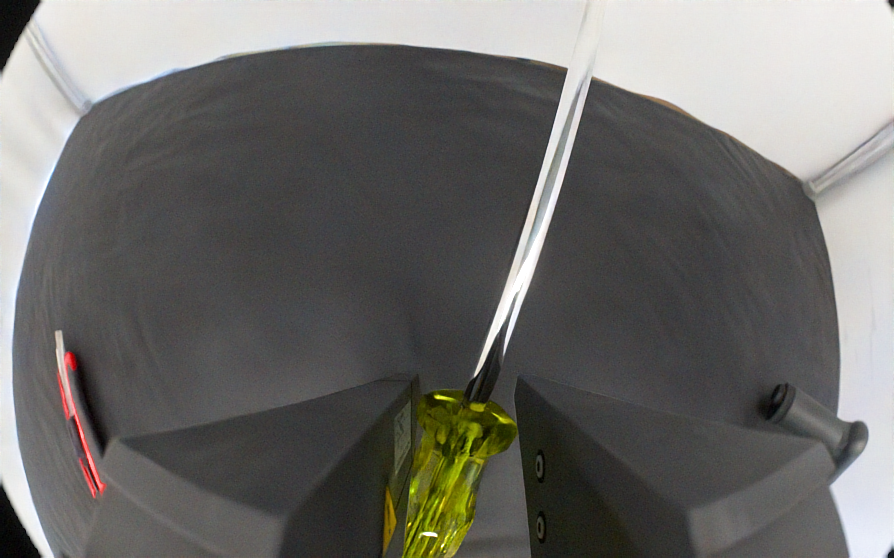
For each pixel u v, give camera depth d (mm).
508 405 184
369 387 77
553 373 191
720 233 239
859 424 99
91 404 133
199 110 219
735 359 207
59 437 104
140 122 211
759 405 199
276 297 185
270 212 200
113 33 130
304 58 244
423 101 237
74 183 180
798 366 215
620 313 206
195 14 173
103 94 216
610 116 257
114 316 160
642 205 233
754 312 222
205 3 166
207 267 184
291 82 234
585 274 211
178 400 156
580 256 214
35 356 117
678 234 230
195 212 193
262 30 221
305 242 197
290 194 204
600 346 199
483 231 211
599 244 218
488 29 235
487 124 236
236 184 202
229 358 171
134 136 205
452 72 250
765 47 155
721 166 265
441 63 253
